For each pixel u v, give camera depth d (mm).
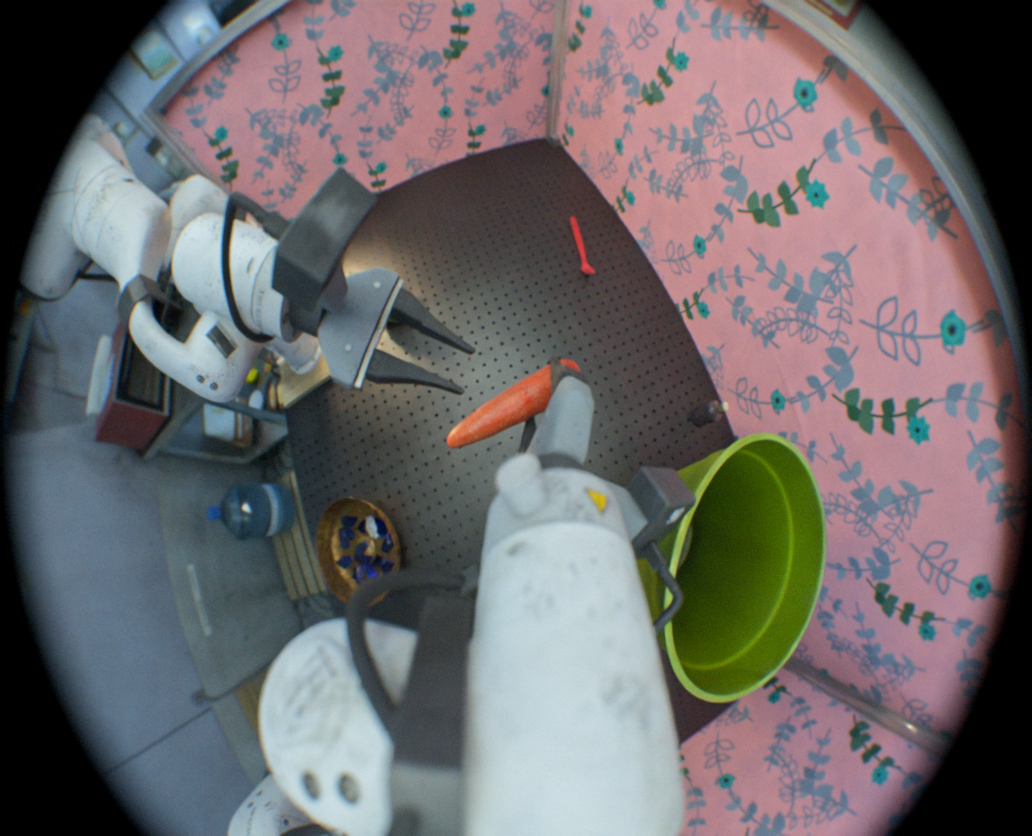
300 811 105
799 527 259
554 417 164
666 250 513
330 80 289
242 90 184
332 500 506
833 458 274
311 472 514
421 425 529
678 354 551
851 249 156
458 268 583
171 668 352
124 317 76
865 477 215
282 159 379
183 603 529
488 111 532
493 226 602
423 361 548
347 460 518
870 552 206
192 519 716
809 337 271
